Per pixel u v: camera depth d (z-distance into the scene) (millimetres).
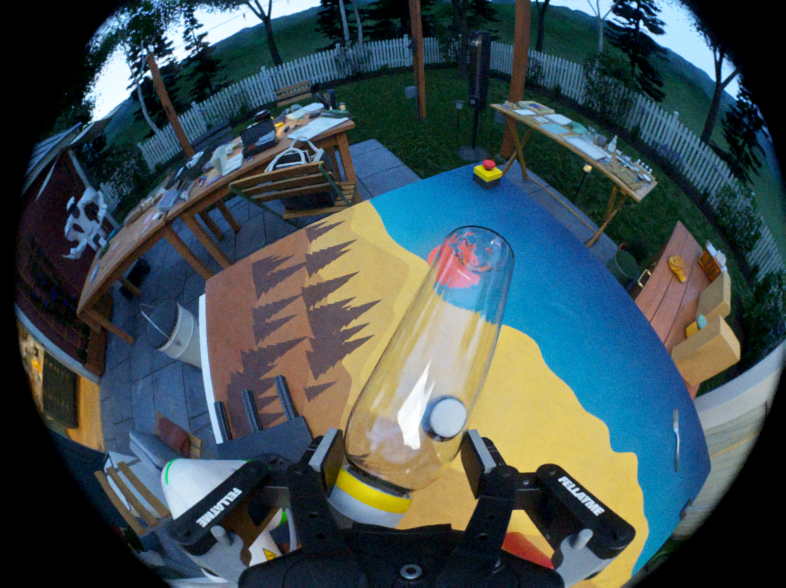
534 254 586
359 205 739
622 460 262
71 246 843
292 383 446
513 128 1408
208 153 1215
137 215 1009
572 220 1636
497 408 393
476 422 383
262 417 401
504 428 369
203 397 1045
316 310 542
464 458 102
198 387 1079
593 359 414
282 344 497
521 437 353
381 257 615
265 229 1819
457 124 2504
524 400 394
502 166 2078
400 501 81
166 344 863
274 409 412
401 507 80
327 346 491
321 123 1184
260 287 591
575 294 509
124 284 1331
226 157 1095
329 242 659
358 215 712
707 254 573
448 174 804
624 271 1166
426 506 296
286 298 566
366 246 639
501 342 468
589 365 408
